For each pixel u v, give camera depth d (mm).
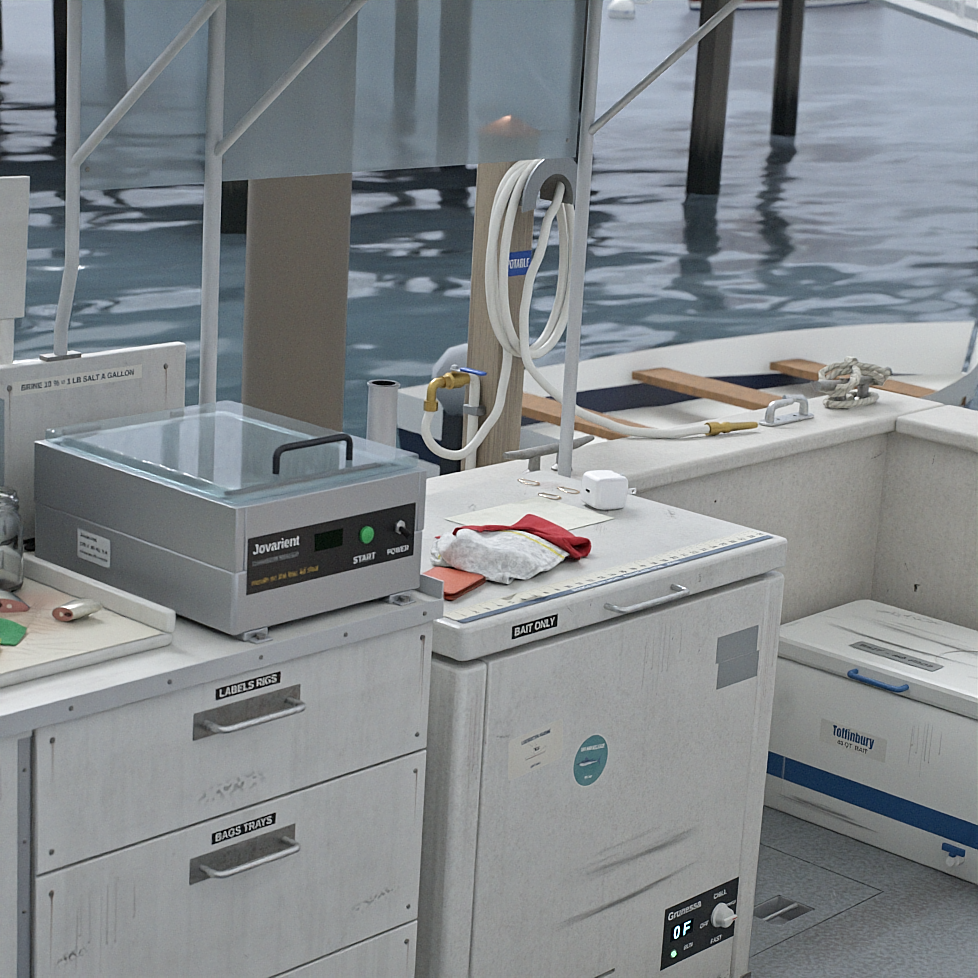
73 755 2712
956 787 4488
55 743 2688
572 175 4628
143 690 2754
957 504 4942
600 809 3519
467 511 3795
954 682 4499
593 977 3604
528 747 3353
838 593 5030
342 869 3110
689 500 4543
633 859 3614
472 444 4699
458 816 3269
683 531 3750
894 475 5042
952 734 4476
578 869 3511
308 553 2950
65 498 3083
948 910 4373
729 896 3845
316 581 2972
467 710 3232
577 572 3490
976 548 4926
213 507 2871
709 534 3741
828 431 4812
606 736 3490
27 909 2710
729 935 3872
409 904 3229
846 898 4402
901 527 5050
